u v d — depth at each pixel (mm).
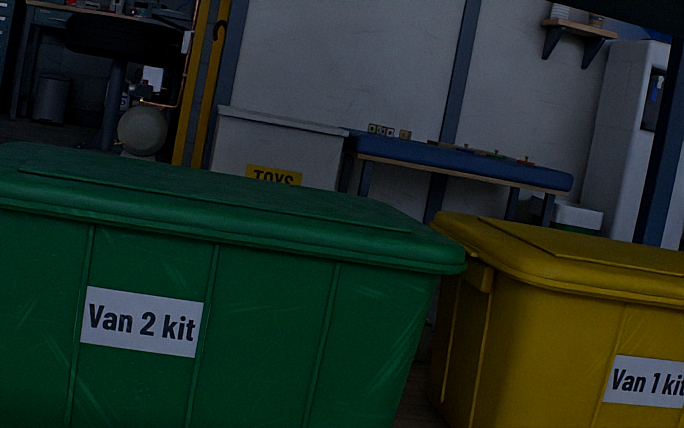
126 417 752
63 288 715
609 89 3345
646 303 808
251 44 3218
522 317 825
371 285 768
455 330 996
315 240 733
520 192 3498
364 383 789
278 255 745
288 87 3268
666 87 1480
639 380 844
